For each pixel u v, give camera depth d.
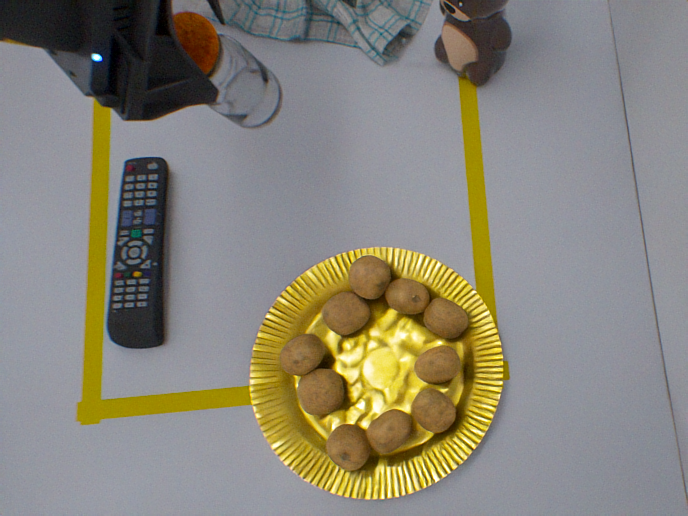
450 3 0.557
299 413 0.600
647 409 0.600
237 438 0.598
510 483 0.586
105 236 0.643
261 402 0.593
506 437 0.595
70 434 0.601
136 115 0.386
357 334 0.616
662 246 0.583
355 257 0.622
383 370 0.609
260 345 0.603
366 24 0.663
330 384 0.571
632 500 0.582
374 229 0.642
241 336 0.619
